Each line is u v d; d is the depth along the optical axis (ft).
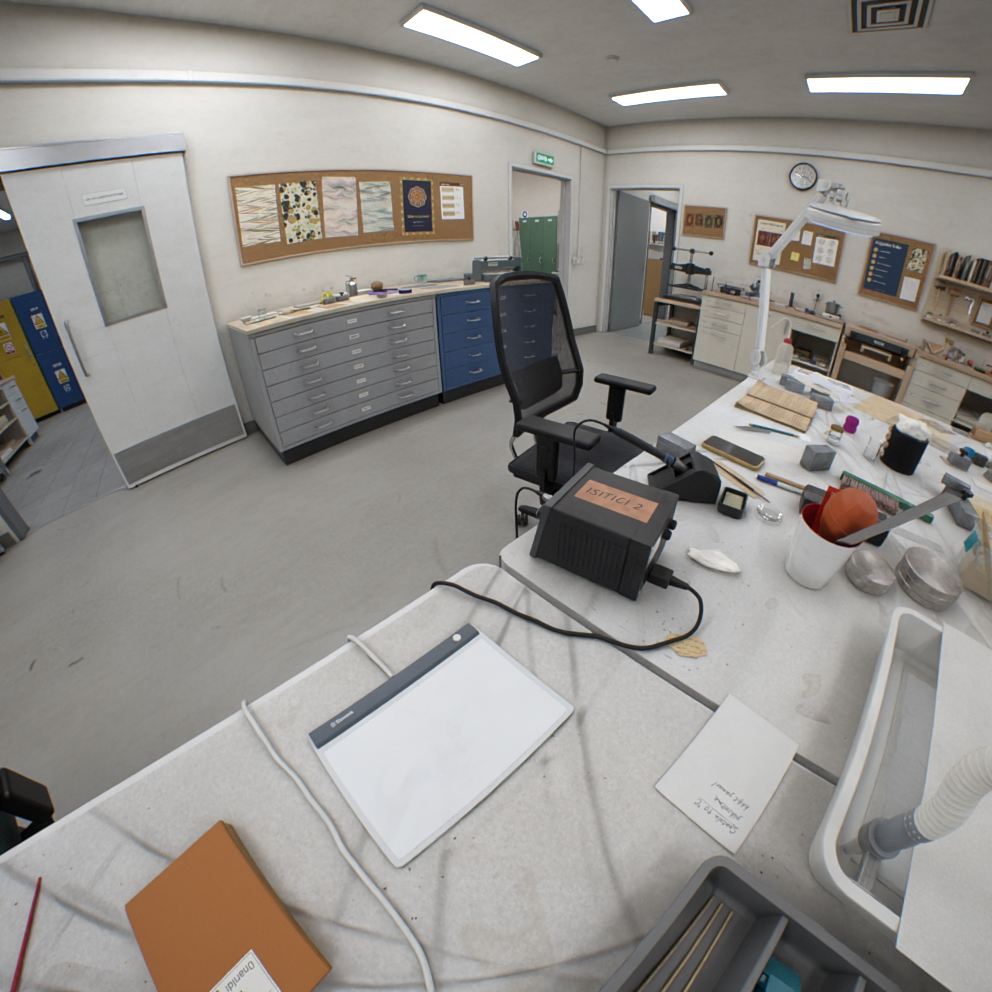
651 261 21.806
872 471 2.665
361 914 0.699
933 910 0.443
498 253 12.288
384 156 8.039
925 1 2.576
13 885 0.488
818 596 1.627
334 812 0.935
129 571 4.826
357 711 1.217
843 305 10.160
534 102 9.934
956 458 2.775
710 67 6.503
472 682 1.352
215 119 4.990
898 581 1.633
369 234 8.943
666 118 10.647
